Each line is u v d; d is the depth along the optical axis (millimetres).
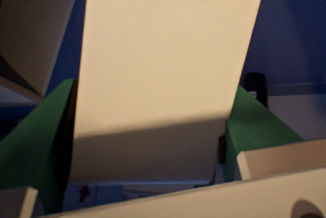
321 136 2763
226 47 84
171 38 79
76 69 3392
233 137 86
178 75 83
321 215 51
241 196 52
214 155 96
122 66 78
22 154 79
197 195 52
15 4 2123
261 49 2580
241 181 55
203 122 90
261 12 2157
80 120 80
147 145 88
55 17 1868
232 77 88
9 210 63
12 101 1632
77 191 5564
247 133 88
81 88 77
